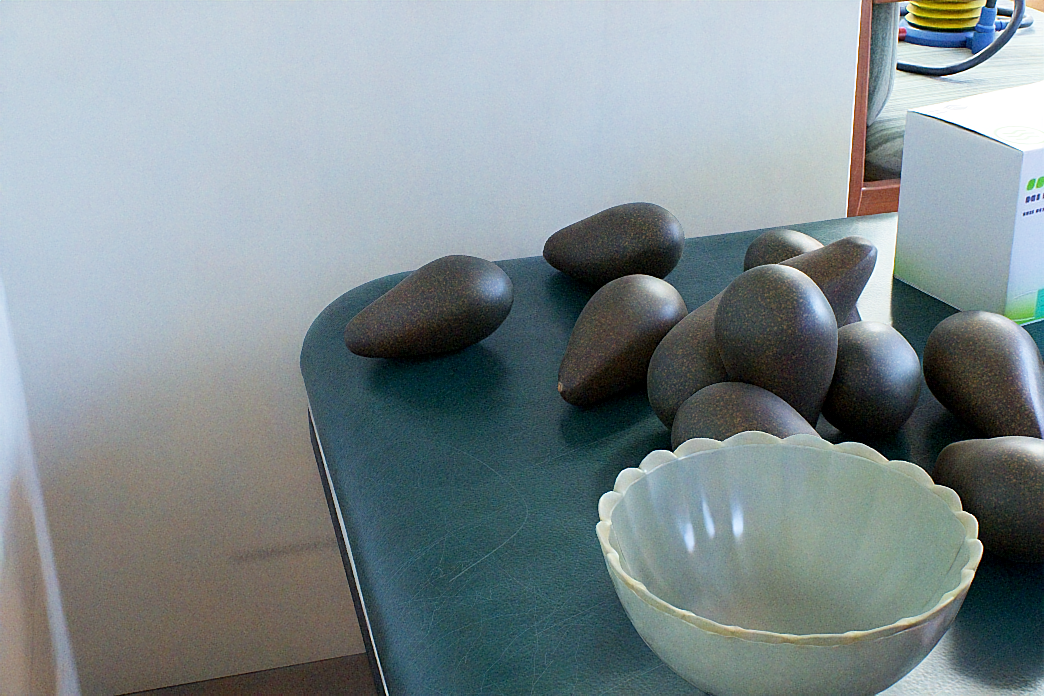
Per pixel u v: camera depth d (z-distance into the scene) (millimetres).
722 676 584
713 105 1242
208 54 1124
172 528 1280
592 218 1088
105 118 1125
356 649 1377
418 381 974
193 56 1122
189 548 1291
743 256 1152
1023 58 1796
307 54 1142
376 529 842
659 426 912
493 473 866
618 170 1245
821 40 1242
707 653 577
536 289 1106
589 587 759
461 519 821
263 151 1165
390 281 1127
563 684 689
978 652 703
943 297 1061
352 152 1183
